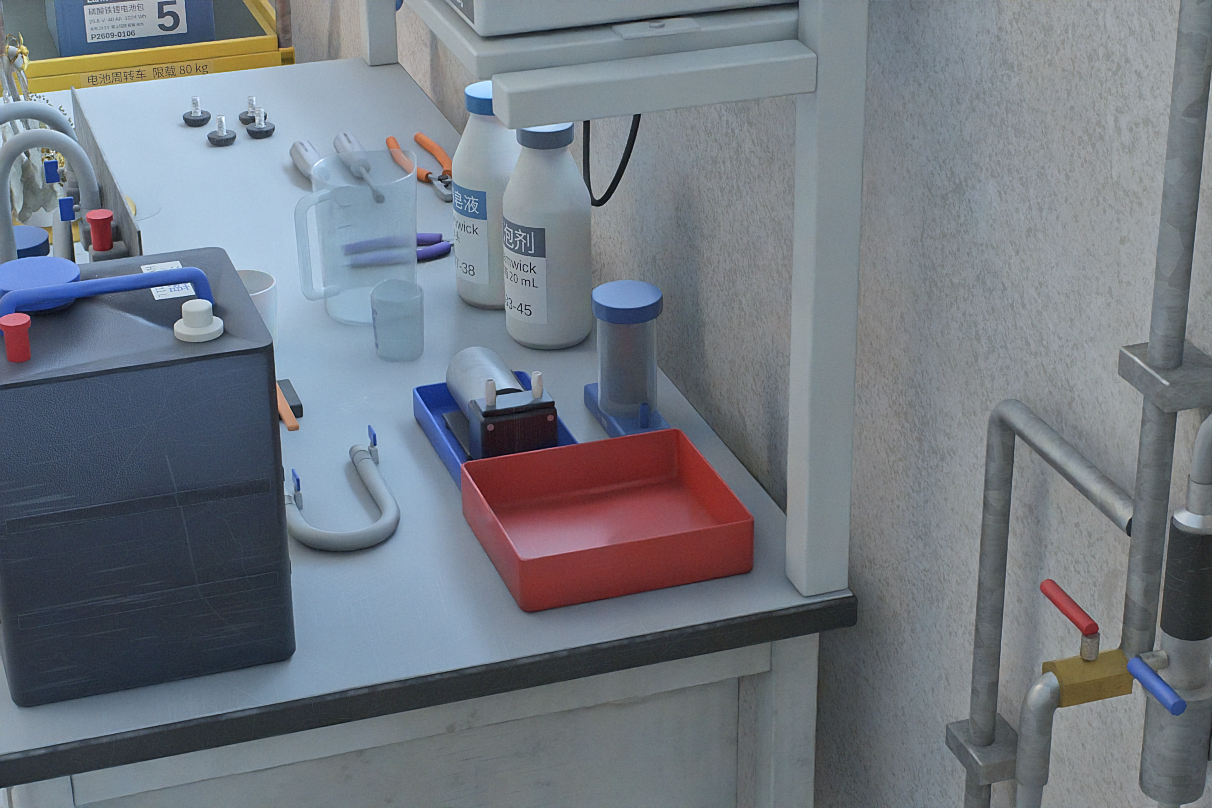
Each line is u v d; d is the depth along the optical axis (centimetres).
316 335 247.5
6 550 180.8
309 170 283.9
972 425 187.6
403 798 204.3
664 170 246.7
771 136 217.9
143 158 293.5
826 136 183.6
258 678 190.4
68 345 181.2
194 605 187.6
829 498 197.2
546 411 216.1
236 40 376.7
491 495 213.6
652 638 196.0
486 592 201.8
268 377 182.0
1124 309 162.8
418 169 285.7
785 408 224.6
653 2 181.3
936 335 191.3
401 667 191.6
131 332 183.2
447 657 192.9
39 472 179.1
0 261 215.0
